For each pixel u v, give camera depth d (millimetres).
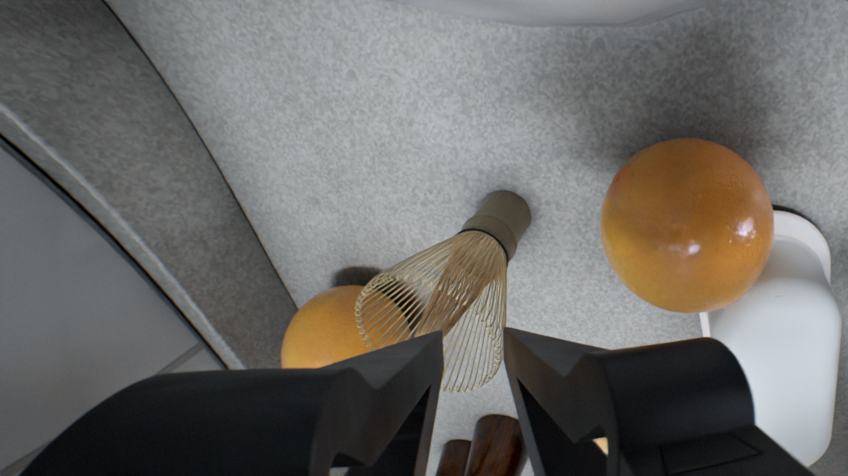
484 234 213
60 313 198
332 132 241
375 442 55
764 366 227
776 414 247
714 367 57
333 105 233
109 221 210
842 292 279
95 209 206
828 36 203
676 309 197
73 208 203
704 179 177
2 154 187
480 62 219
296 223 276
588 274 282
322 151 248
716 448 50
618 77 220
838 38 203
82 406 205
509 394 347
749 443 51
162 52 222
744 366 228
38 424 194
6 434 187
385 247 281
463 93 227
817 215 252
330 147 246
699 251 174
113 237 215
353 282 299
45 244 195
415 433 82
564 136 237
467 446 380
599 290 288
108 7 211
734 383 57
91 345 207
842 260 266
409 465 76
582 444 89
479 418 367
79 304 203
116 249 215
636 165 191
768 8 199
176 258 232
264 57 220
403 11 206
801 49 207
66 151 195
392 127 239
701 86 220
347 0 204
